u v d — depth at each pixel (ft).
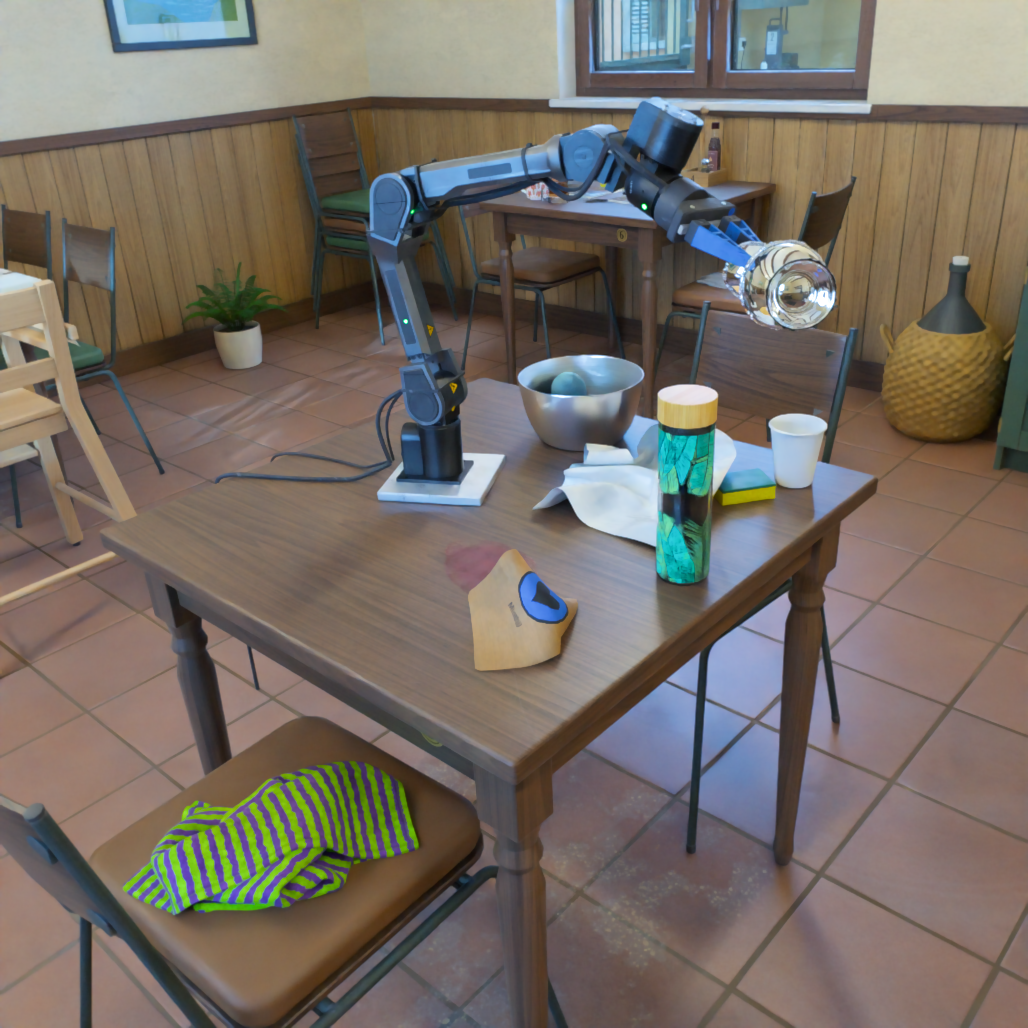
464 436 5.501
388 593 4.041
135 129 13.977
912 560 8.894
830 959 5.265
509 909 3.664
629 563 4.159
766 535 4.316
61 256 13.748
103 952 5.541
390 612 3.911
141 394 14.042
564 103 14.160
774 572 4.170
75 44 13.159
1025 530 9.279
